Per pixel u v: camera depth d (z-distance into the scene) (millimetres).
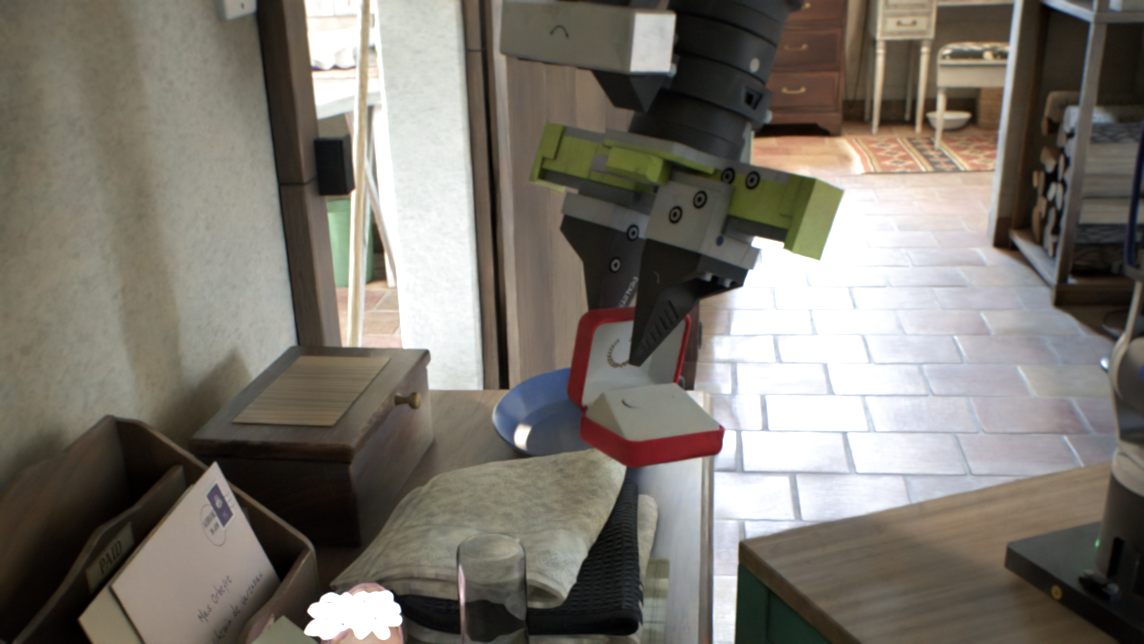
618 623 803
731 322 4034
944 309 4056
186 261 1042
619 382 666
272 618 783
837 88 6604
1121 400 740
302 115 1235
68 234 847
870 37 6874
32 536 734
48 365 826
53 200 826
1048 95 4412
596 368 654
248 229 1182
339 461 922
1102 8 3620
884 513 877
